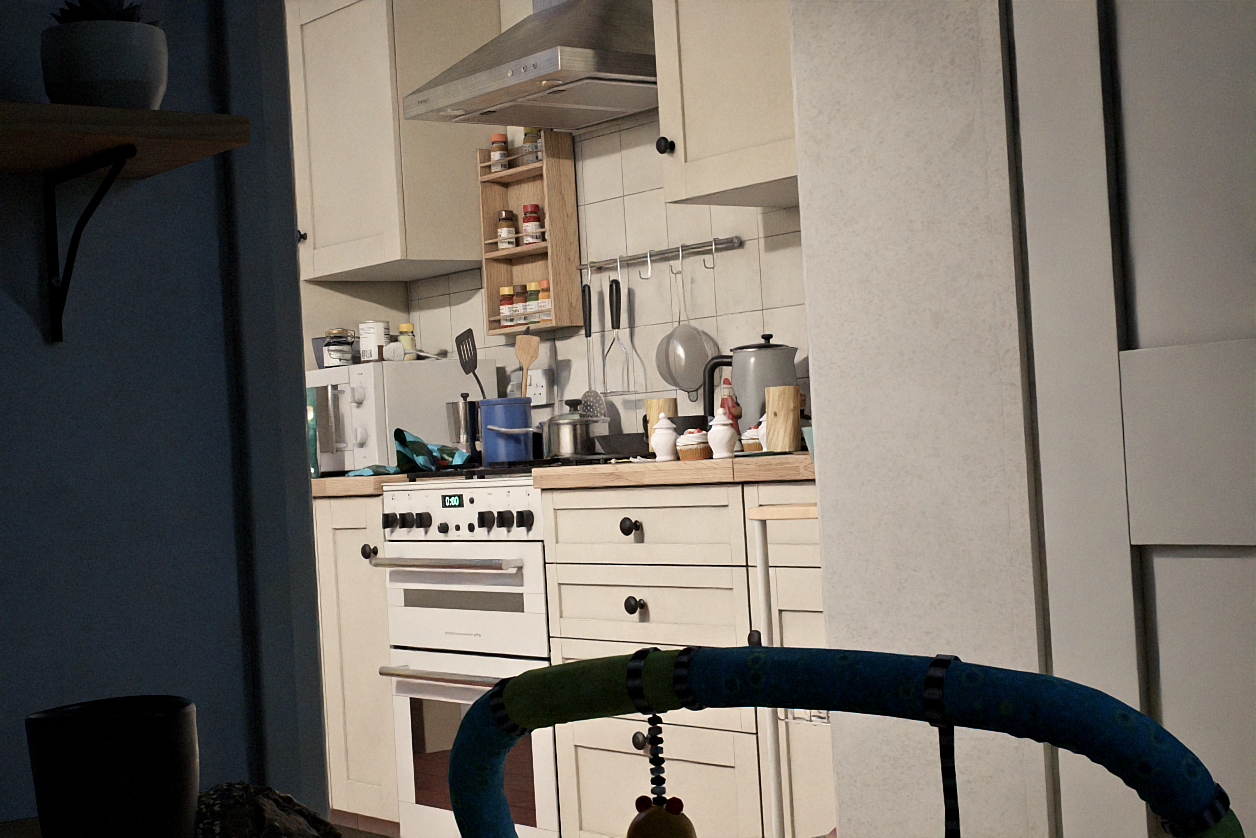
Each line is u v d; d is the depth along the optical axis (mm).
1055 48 1916
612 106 4416
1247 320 1767
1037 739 1114
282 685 1432
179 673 1400
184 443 1410
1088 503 1905
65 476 1356
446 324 5251
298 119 5169
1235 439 1766
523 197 4936
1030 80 1943
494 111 4390
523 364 4688
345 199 5011
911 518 2155
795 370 4049
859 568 2221
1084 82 1888
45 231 1355
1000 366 2031
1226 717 1802
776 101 3741
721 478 3450
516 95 4248
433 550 4223
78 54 1252
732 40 3832
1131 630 1869
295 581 1443
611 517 3749
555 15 4299
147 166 1338
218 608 1420
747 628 3442
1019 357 2011
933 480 2127
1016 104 2017
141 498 1388
